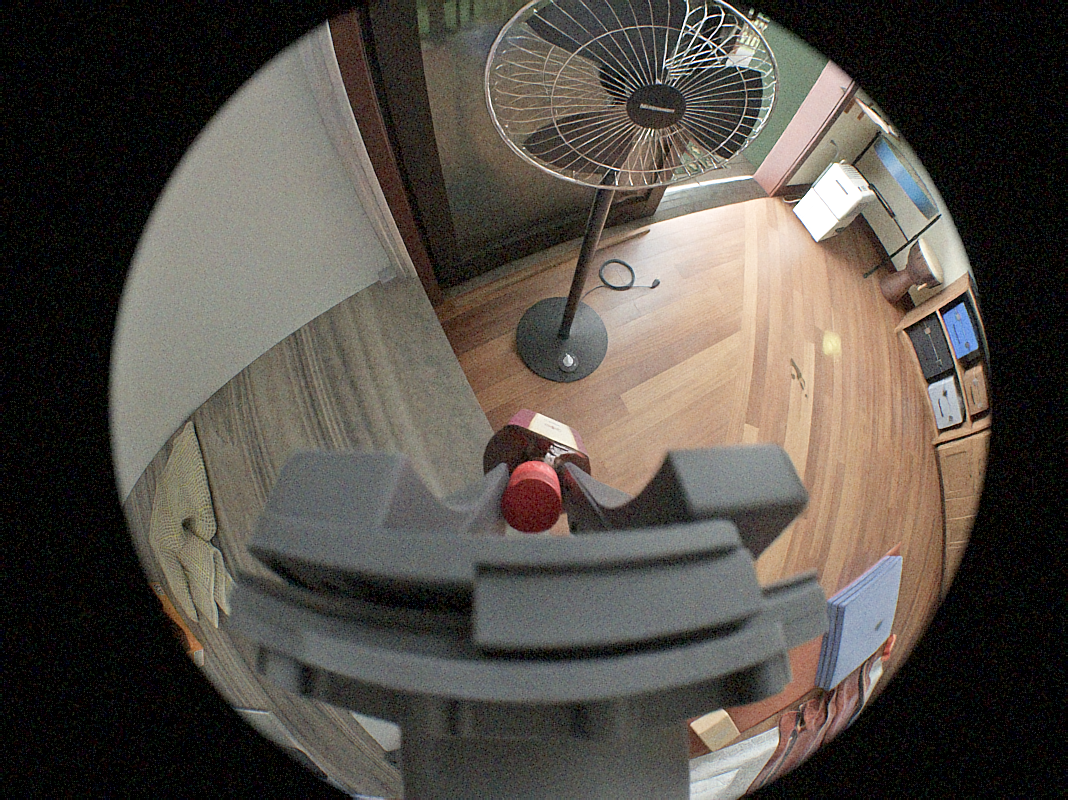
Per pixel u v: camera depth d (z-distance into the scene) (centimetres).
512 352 128.1
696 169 159.5
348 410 33.7
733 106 31.1
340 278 32.7
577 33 24.7
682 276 141.4
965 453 101.4
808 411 133.4
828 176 120.6
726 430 128.2
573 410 125.3
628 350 131.8
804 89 93.7
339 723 24.6
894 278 145.5
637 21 21.4
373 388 34.4
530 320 129.1
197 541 26.0
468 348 127.3
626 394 128.0
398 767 21.9
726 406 130.3
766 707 100.5
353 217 26.6
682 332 135.4
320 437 32.8
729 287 142.7
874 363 144.7
